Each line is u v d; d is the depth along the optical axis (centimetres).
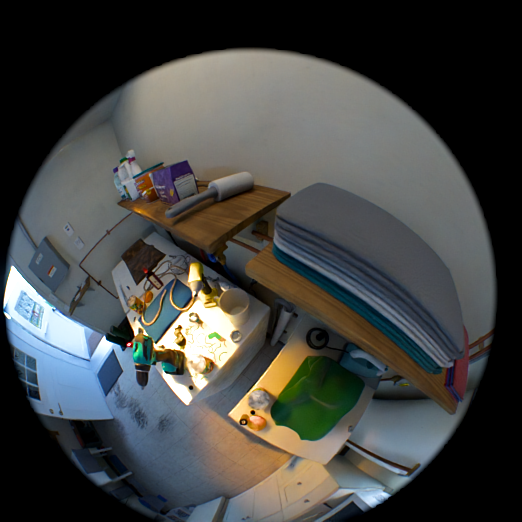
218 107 14.0
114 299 132.9
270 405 46.2
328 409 39.6
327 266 12.3
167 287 71.8
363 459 35.1
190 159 35.7
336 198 14.4
